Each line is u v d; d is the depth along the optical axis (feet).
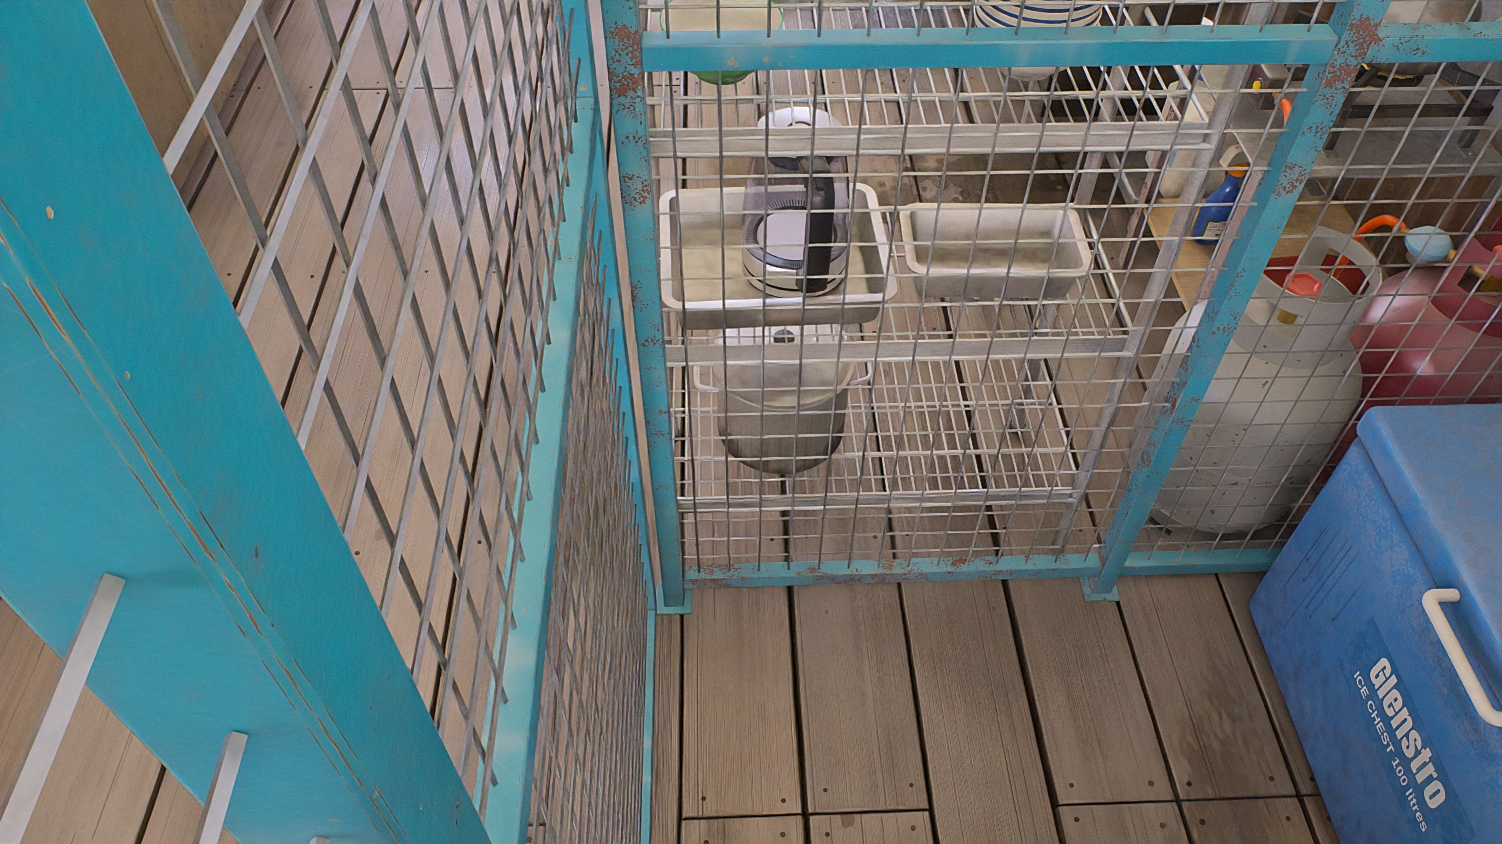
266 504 0.555
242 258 8.004
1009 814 5.344
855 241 5.444
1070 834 5.288
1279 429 5.196
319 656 0.623
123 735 5.558
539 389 2.647
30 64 0.372
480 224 8.299
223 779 0.605
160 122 7.797
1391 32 3.618
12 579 0.502
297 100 9.371
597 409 7.067
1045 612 6.107
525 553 2.332
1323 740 5.277
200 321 0.489
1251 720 5.690
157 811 5.309
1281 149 3.981
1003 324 7.637
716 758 5.516
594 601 3.452
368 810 0.723
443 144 1.679
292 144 8.948
